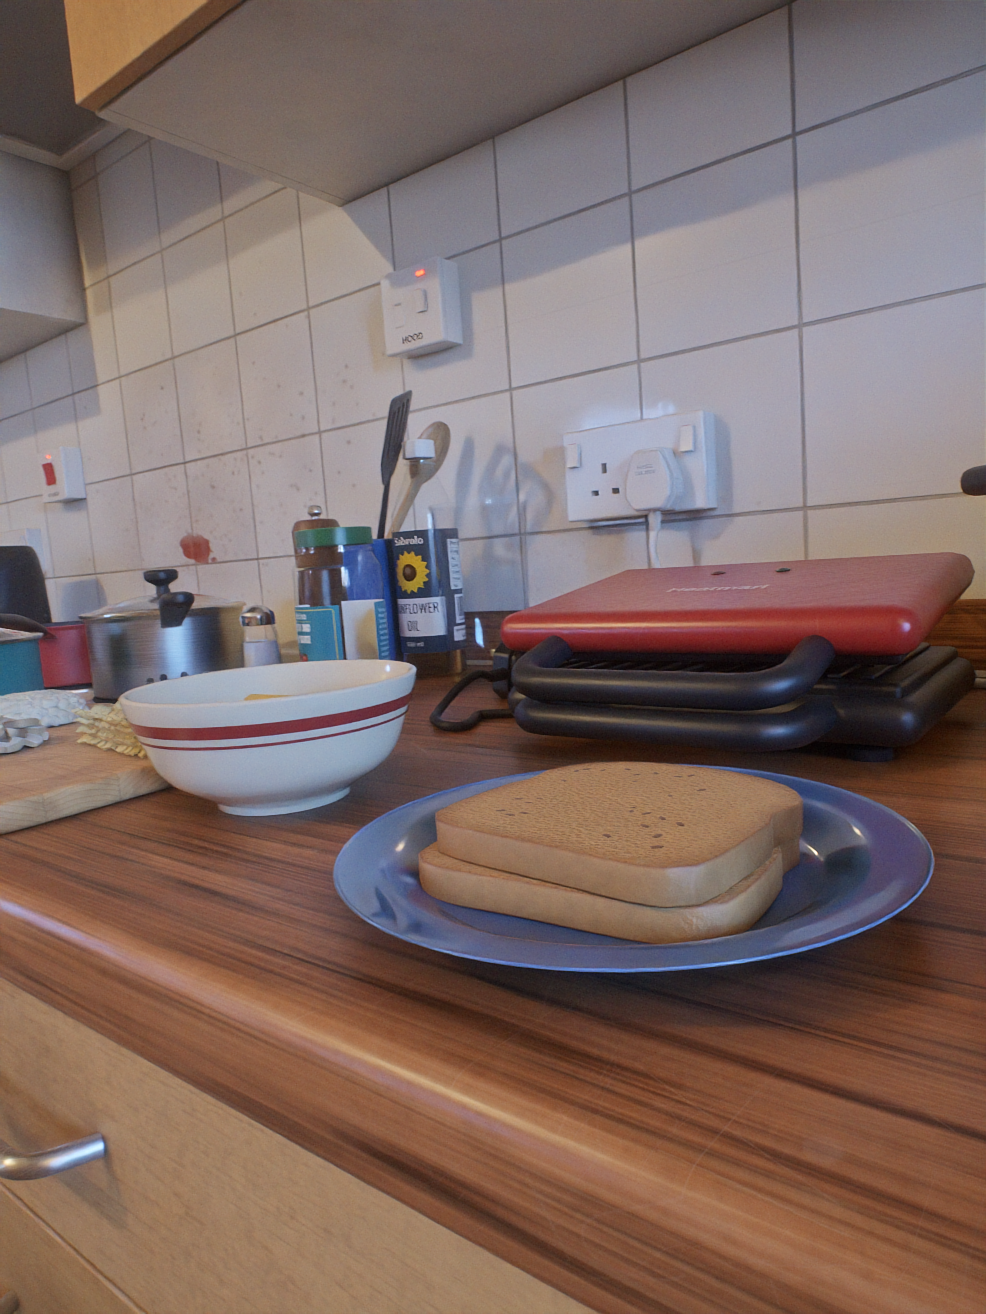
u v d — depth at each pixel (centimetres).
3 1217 43.8
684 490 75.6
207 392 119.6
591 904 24.2
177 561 129.8
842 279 67.9
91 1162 36.1
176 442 125.7
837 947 24.0
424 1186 19.8
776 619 43.3
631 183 77.5
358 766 40.7
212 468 121.3
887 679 42.8
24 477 156.0
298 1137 22.6
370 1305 25.2
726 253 73.2
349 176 92.1
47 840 39.8
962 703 56.0
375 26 66.8
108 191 127.5
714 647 45.6
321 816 40.6
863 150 65.7
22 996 38.1
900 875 24.5
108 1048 33.5
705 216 73.8
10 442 157.5
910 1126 16.6
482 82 75.8
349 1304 25.9
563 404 85.0
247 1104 24.0
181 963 26.2
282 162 87.9
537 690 46.1
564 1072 19.1
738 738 39.5
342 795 43.6
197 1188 30.7
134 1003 27.3
